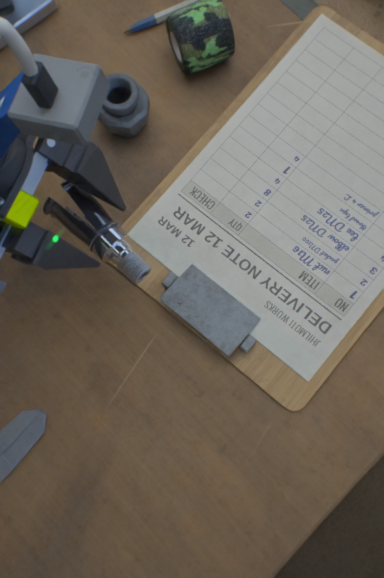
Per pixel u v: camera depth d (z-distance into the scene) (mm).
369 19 1488
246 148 525
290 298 492
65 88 263
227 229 508
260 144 526
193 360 486
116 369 486
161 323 494
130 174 527
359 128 526
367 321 487
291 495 459
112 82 498
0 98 302
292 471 463
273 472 464
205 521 457
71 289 503
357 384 478
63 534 458
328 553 1205
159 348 489
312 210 510
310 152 522
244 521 456
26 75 245
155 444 471
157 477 465
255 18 560
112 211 519
